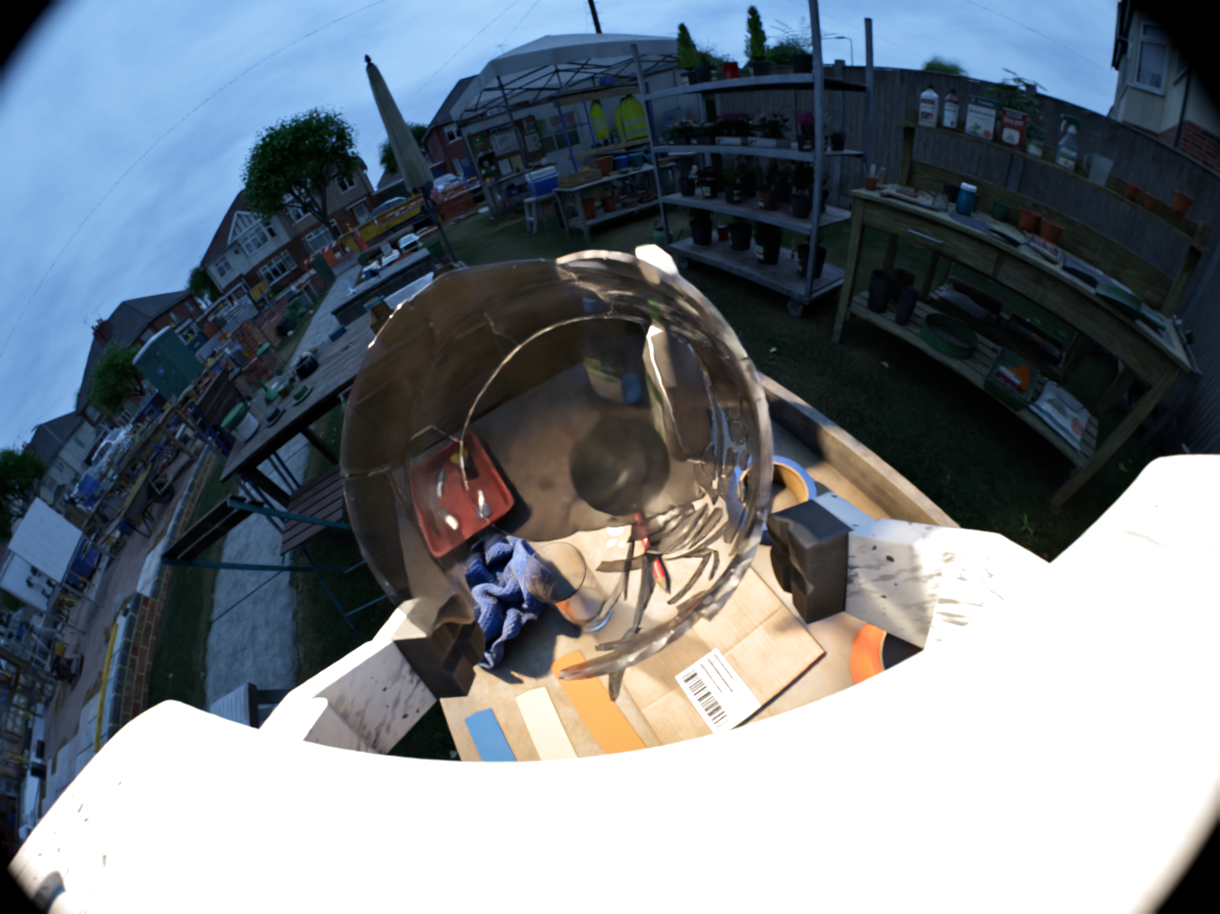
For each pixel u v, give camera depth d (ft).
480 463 0.447
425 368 0.245
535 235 14.030
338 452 6.956
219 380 3.649
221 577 5.474
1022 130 1.467
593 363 0.470
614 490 0.541
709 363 0.369
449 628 0.222
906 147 3.218
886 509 1.132
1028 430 3.393
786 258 6.688
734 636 1.036
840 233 8.767
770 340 5.997
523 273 0.199
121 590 6.613
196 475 8.232
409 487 0.265
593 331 0.416
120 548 8.813
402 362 0.198
